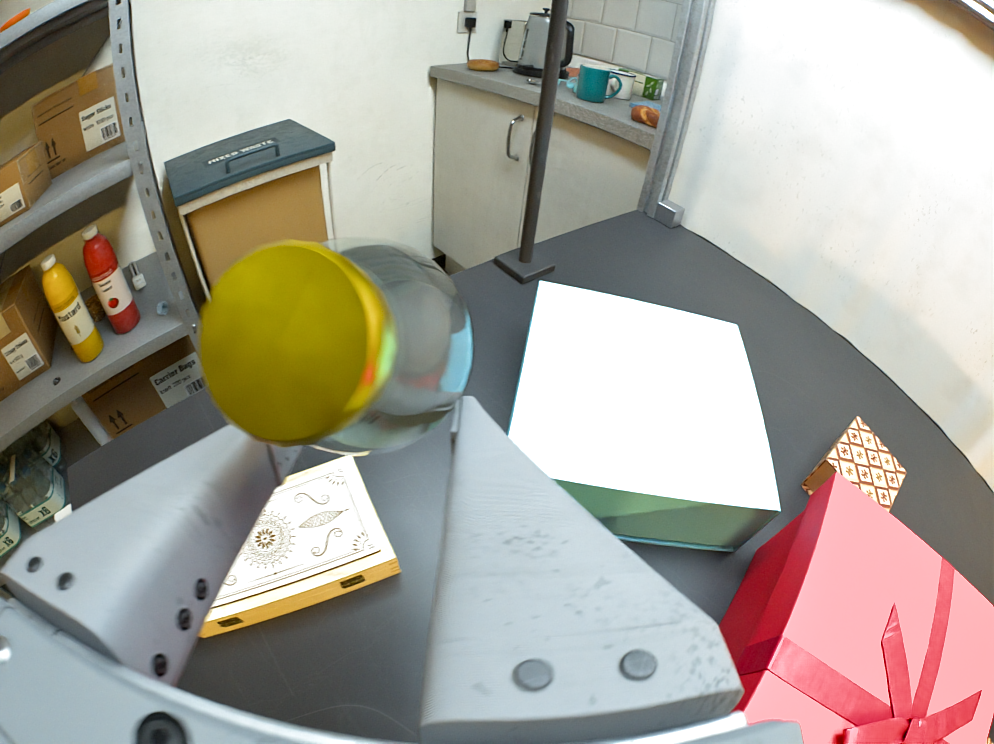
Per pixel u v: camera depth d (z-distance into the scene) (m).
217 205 0.844
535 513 0.075
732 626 0.273
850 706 0.144
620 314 0.434
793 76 0.464
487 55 1.390
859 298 0.548
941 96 0.277
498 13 1.277
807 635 0.182
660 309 0.447
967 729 0.090
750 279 0.672
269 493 0.109
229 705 0.227
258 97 0.998
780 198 0.592
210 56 0.810
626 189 1.012
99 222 0.860
